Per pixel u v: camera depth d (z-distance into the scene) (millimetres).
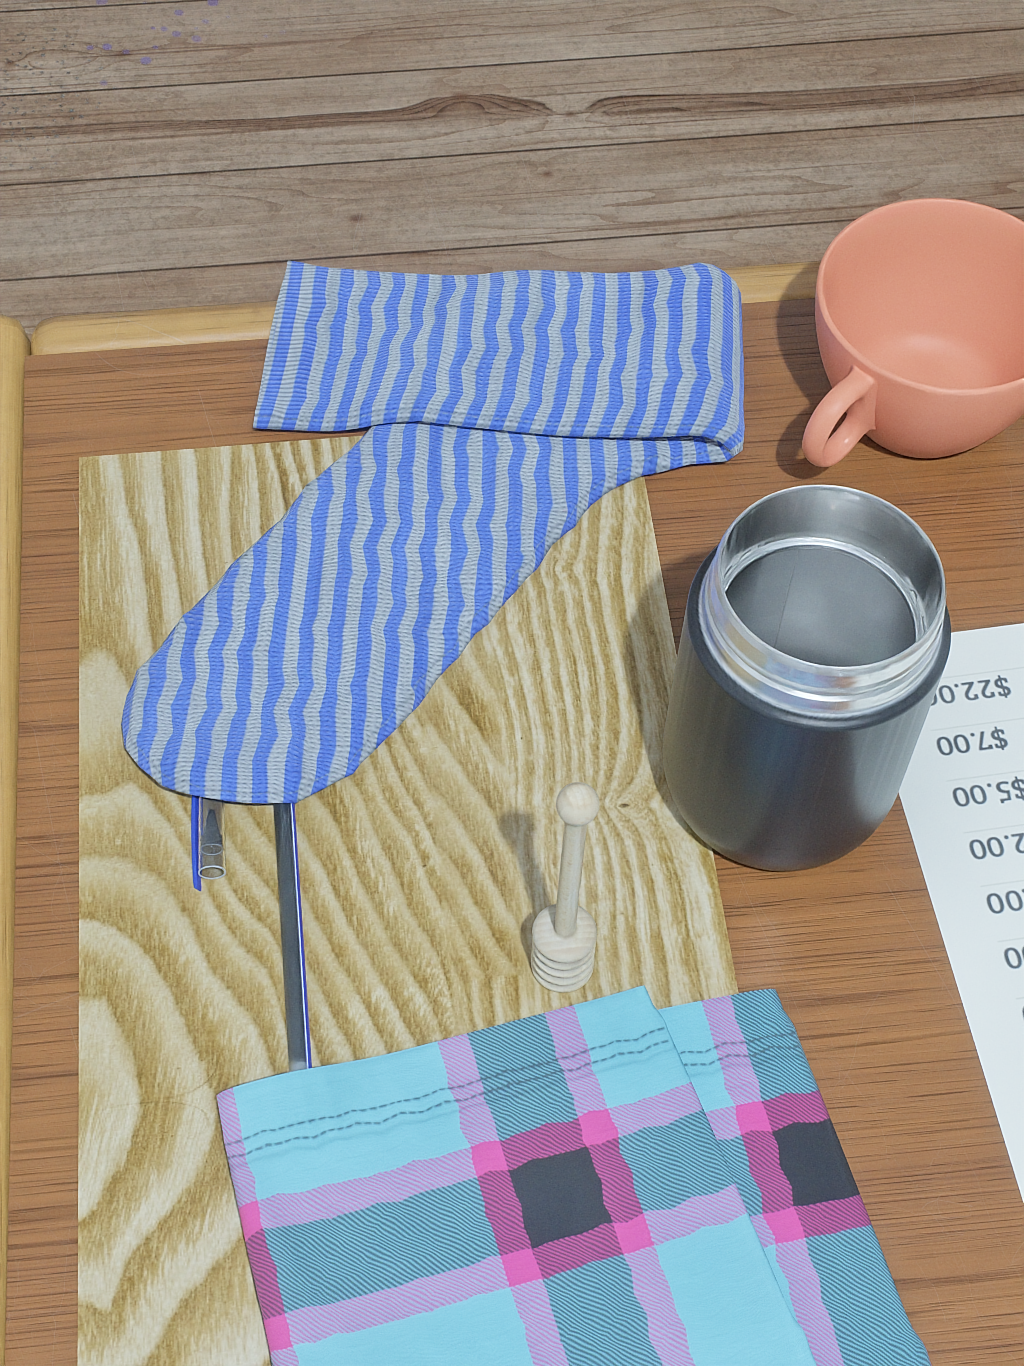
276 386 806
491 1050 664
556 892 699
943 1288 631
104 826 710
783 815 660
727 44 2018
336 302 830
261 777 703
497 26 2027
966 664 750
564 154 1935
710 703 636
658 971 684
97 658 747
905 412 753
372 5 2041
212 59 1997
